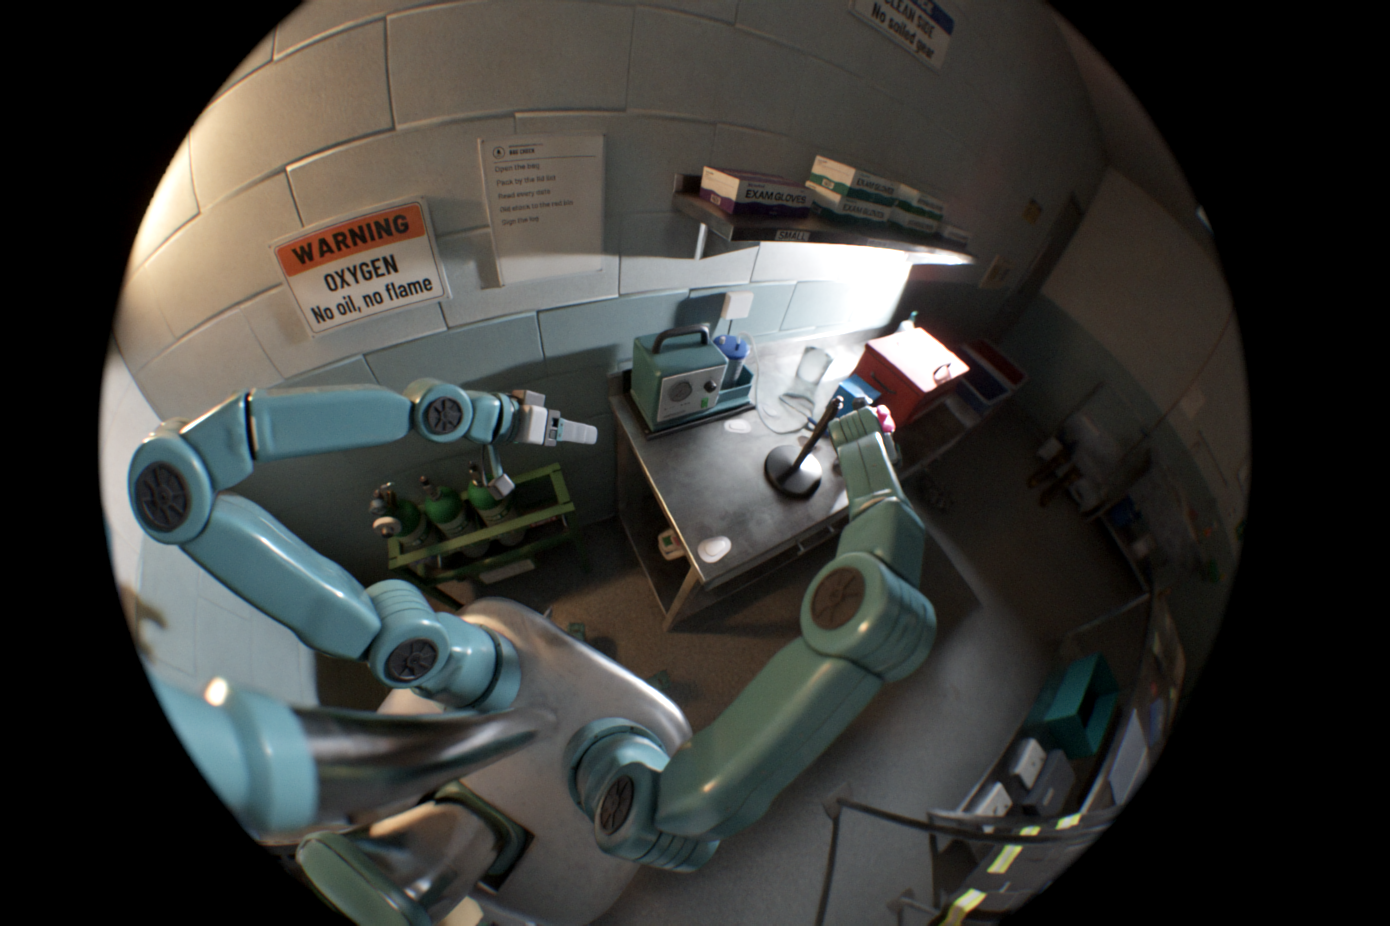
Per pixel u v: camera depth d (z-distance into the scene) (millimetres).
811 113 613
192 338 310
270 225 319
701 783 229
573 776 360
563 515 1064
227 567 159
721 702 1268
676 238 757
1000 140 828
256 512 206
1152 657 555
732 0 370
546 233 613
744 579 1410
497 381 825
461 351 716
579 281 734
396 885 105
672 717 474
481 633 450
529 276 664
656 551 1444
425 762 123
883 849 836
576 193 578
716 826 217
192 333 306
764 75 515
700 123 564
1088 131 870
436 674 358
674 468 902
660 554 1438
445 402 327
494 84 373
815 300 1148
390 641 296
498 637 475
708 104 536
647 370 845
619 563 1611
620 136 531
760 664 1383
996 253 1486
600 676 498
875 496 315
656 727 455
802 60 502
